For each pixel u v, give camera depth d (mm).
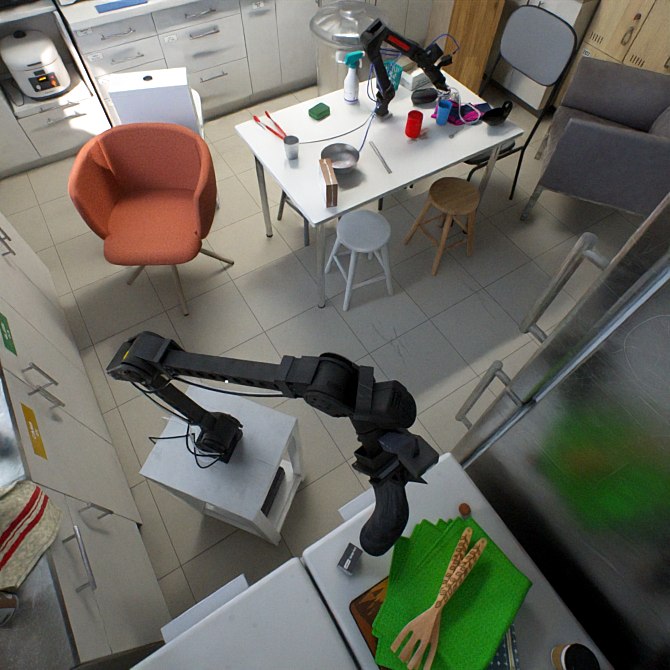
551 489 921
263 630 953
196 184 2287
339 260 2659
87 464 1597
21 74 2616
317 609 976
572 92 2718
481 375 2277
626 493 729
